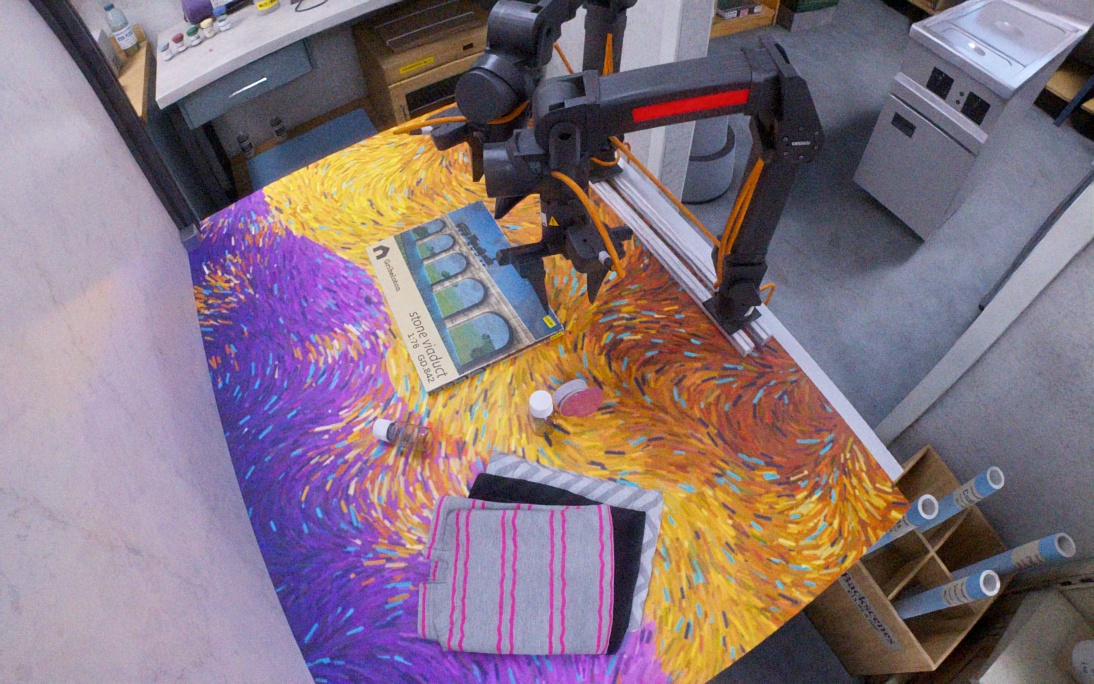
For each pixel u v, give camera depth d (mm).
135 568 391
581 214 647
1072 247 692
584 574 670
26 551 278
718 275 759
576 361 881
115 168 738
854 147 2382
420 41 1883
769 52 519
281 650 593
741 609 671
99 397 466
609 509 717
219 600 518
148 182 909
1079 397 777
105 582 339
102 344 518
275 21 1522
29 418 336
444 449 809
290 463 798
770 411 823
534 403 753
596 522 700
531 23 596
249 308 957
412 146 1173
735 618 665
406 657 650
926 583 1089
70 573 306
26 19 563
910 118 1708
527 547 702
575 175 621
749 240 718
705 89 526
